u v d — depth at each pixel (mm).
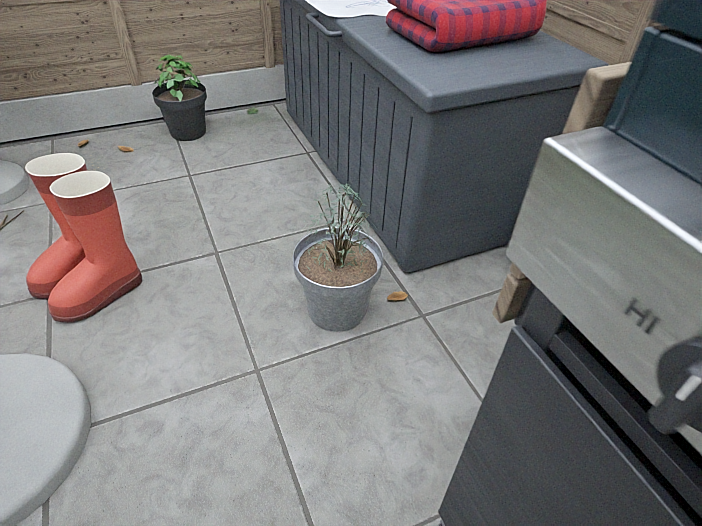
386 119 1258
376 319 1293
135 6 1804
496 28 1184
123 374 1147
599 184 298
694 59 281
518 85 1096
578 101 375
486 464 621
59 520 911
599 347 333
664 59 296
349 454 1020
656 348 290
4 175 1615
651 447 383
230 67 2082
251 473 985
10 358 1111
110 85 1938
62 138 1941
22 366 1090
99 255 1207
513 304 533
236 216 1601
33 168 1182
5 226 1530
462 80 1072
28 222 1547
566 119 1251
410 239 1320
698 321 261
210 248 1480
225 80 2096
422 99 1044
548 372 456
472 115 1114
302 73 1793
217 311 1299
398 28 1247
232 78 2103
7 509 878
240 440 1035
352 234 1139
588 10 1326
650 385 301
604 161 309
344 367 1179
